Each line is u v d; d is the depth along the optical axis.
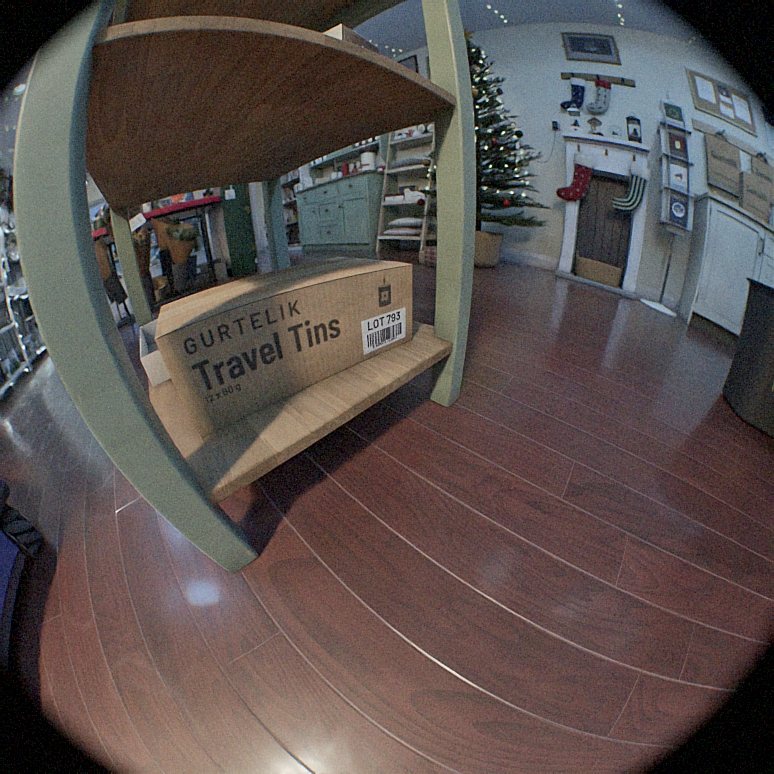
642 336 0.696
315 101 0.178
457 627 0.168
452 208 0.278
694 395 0.383
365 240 2.517
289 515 0.281
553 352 0.590
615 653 0.091
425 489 0.308
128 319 1.281
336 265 0.343
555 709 0.069
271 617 0.177
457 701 0.105
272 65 0.098
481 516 0.268
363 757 0.060
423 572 0.221
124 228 0.329
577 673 0.093
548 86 0.916
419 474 0.328
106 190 0.192
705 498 0.178
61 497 0.227
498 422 0.399
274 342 0.244
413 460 0.349
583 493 0.266
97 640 0.081
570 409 0.407
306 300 0.249
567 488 0.278
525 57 0.825
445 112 0.208
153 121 0.109
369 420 0.422
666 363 0.525
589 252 1.485
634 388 0.439
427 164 1.384
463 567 0.220
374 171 2.119
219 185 0.450
